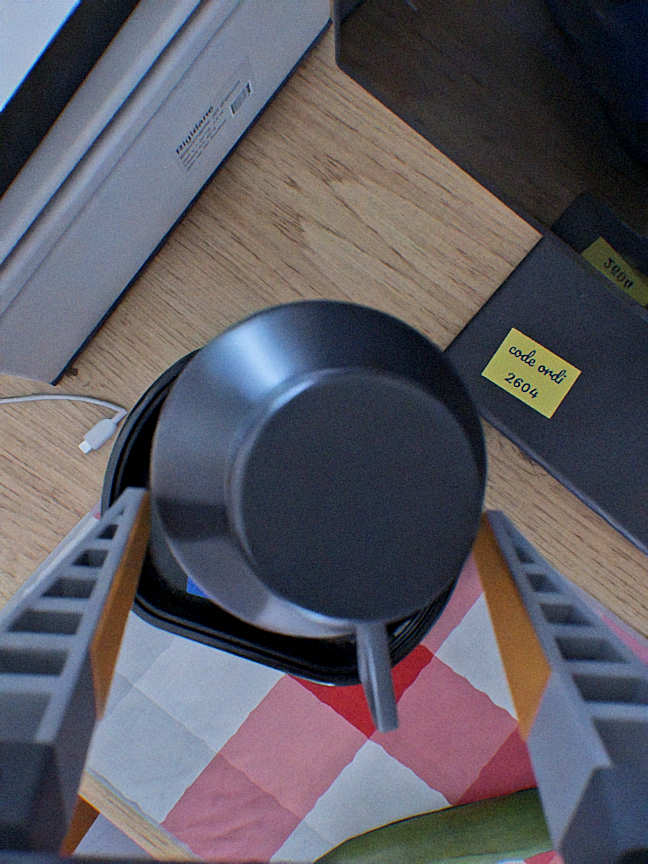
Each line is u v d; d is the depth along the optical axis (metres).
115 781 0.475
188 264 0.480
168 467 0.158
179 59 0.346
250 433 0.122
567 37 0.231
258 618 0.164
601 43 0.223
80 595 0.139
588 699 0.127
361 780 0.466
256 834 0.469
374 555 0.125
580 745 0.112
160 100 0.355
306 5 0.423
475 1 0.249
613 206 0.296
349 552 0.124
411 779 0.464
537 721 0.130
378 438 0.123
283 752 0.469
